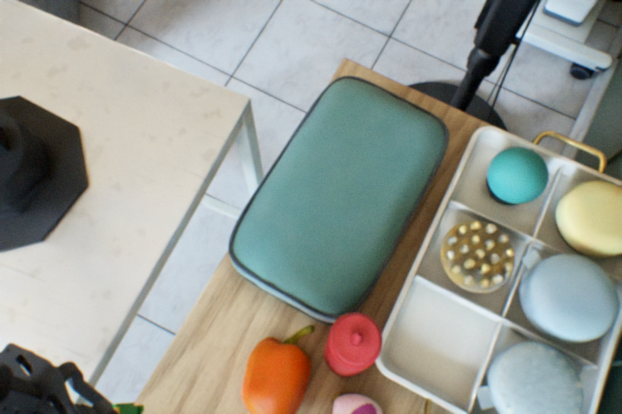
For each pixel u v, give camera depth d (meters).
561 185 0.877
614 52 1.867
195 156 0.870
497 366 0.761
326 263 0.750
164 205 0.844
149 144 0.873
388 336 0.787
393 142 0.810
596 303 0.759
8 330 0.782
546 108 1.820
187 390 0.765
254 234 0.759
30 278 0.804
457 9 1.926
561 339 0.804
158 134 0.879
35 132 0.862
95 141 0.871
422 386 0.773
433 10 1.921
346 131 0.812
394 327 0.796
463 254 0.802
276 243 0.756
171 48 1.833
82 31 0.930
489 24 1.139
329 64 1.840
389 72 1.839
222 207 1.535
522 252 0.841
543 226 0.855
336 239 0.761
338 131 0.812
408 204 0.787
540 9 1.821
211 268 1.613
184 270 1.609
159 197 0.847
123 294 0.801
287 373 0.706
